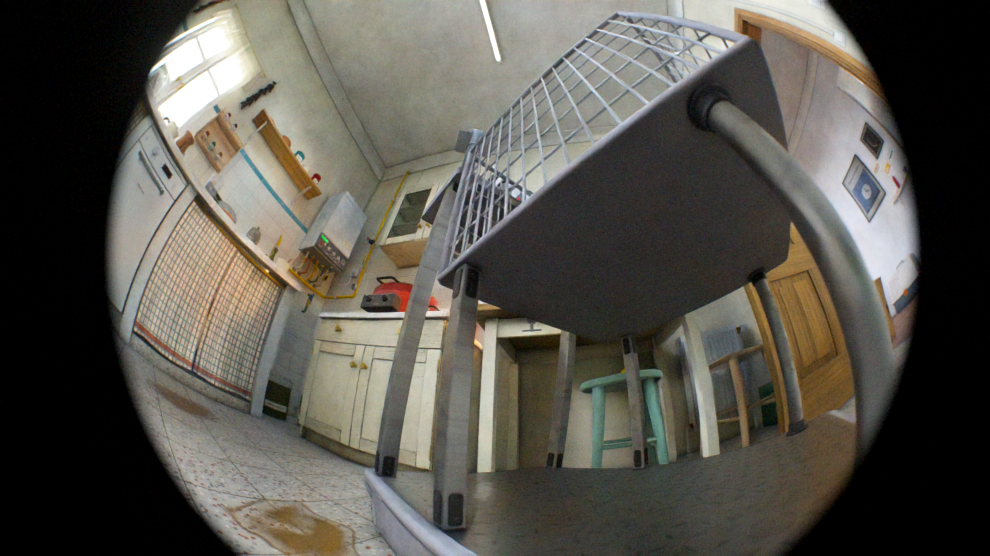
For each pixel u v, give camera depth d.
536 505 0.261
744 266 0.366
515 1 1.559
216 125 0.806
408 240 1.805
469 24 1.749
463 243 0.387
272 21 0.902
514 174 2.540
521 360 1.368
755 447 0.235
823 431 0.101
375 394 0.927
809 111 1.474
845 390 0.249
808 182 0.075
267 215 1.463
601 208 0.279
